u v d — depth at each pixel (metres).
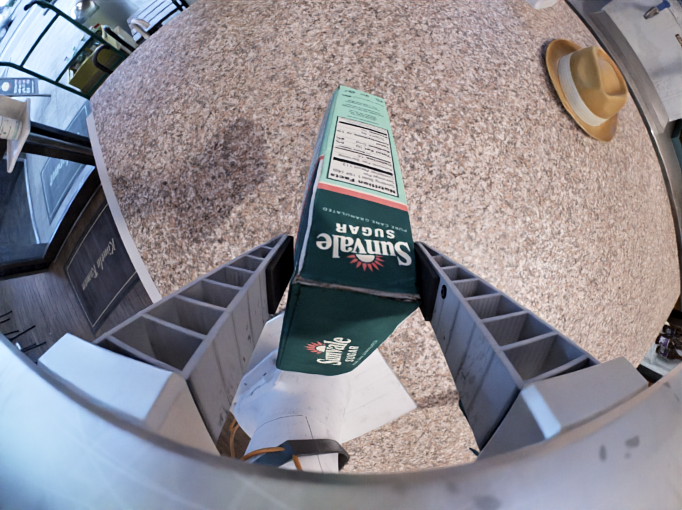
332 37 0.402
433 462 0.462
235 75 0.411
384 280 0.081
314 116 0.416
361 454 0.462
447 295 0.067
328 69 0.408
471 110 0.407
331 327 0.093
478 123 0.408
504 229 0.422
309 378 0.379
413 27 0.395
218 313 0.051
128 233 0.442
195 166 0.426
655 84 0.330
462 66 0.399
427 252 0.091
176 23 0.400
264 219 0.430
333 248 0.084
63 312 1.403
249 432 0.361
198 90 0.414
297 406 0.313
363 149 0.128
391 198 0.109
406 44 0.399
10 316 1.476
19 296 1.434
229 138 0.421
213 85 0.413
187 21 0.399
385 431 0.456
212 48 0.406
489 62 0.396
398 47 0.400
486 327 0.050
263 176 0.425
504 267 0.427
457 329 0.058
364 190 0.107
